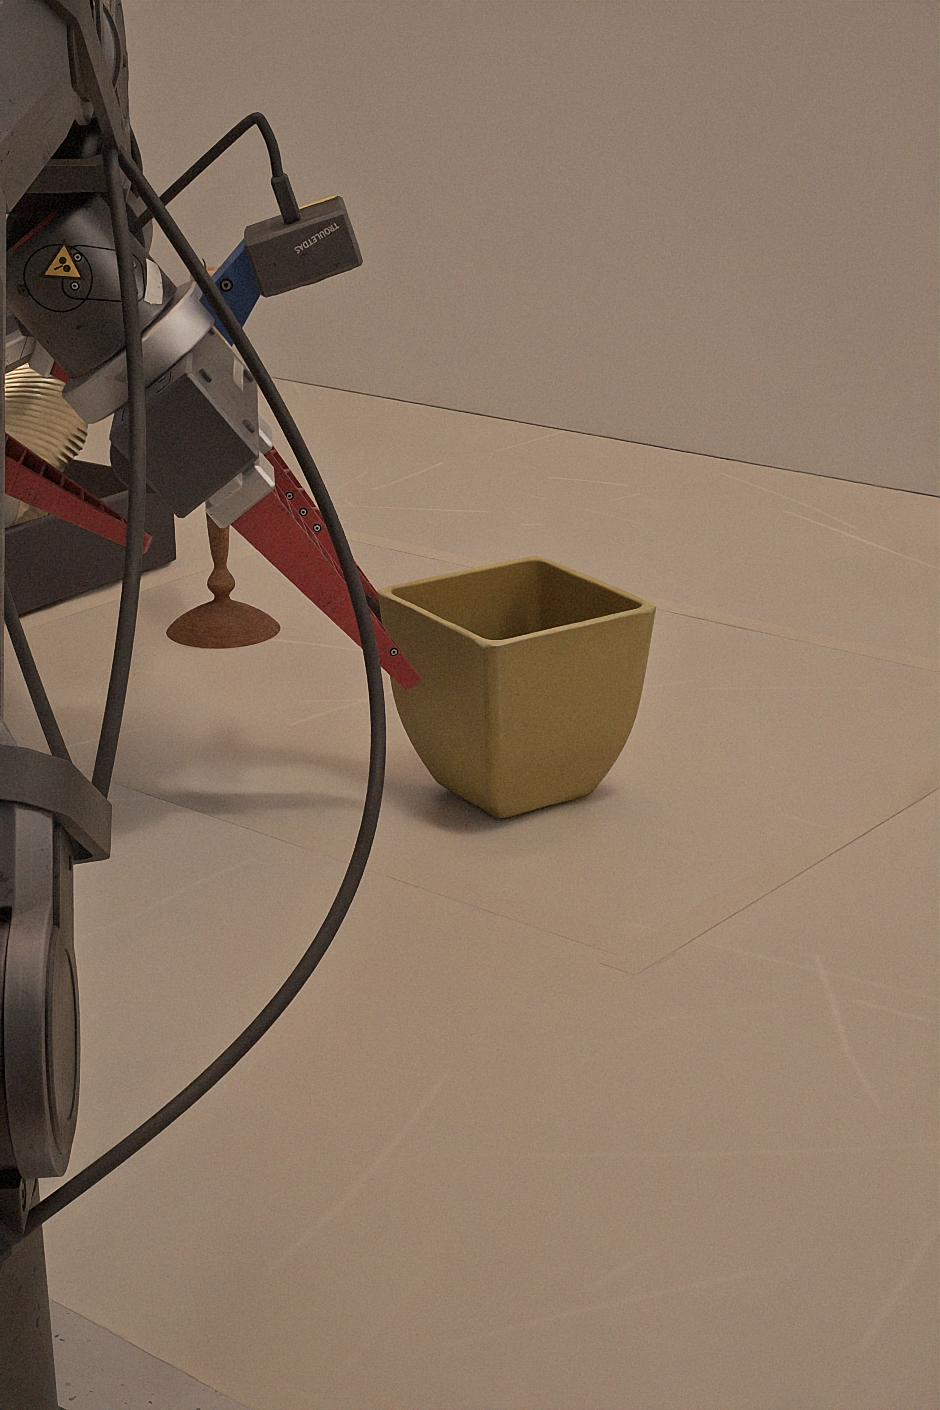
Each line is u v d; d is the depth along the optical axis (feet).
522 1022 2.688
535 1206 2.327
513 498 4.818
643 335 5.151
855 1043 2.633
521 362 5.392
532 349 5.361
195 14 5.746
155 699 3.713
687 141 4.939
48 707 2.154
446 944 2.880
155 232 6.050
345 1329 2.138
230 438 2.909
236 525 3.030
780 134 4.791
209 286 2.145
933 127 4.568
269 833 3.206
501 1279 2.209
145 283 2.991
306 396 5.722
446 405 5.576
